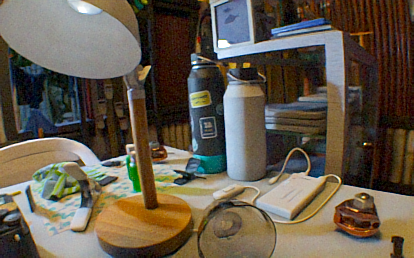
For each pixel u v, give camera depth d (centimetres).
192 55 51.5
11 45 18.8
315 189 37.5
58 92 657.2
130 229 28.5
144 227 29.0
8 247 17.8
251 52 57.9
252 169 46.9
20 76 201.1
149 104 214.5
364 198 24.5
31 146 78.1
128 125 173.4
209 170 52.9
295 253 24.6
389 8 117.8
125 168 58.7
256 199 39.5
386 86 129.8
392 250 21.0
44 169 52.2
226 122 48.5
